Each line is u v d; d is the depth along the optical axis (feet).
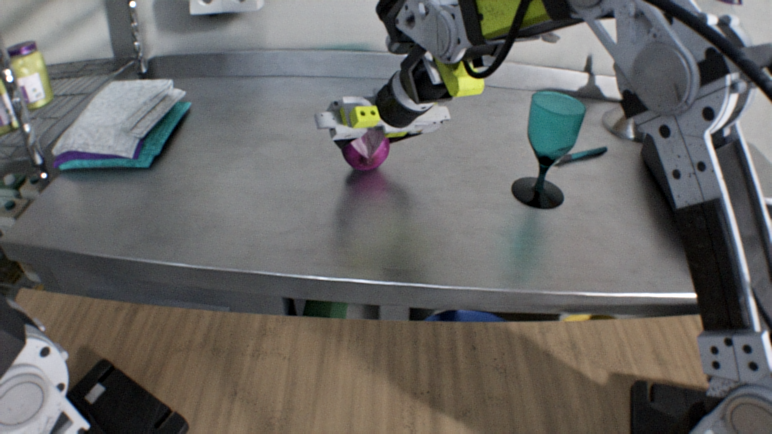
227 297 1.939
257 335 1.498
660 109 0.798
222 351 1.436
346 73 3.263
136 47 3.121
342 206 2.065
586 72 3.117
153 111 2.496
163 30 3.149
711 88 0.707
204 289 1.921
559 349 1.481
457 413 1.296
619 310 1.733
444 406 1.315
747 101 0.756
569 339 1.514
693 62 0.710
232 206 2.042
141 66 3.216
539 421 1.268
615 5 0.816
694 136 0.774
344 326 1.547
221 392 1.314
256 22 3.111
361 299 1.771
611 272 1.772
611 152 2.574
